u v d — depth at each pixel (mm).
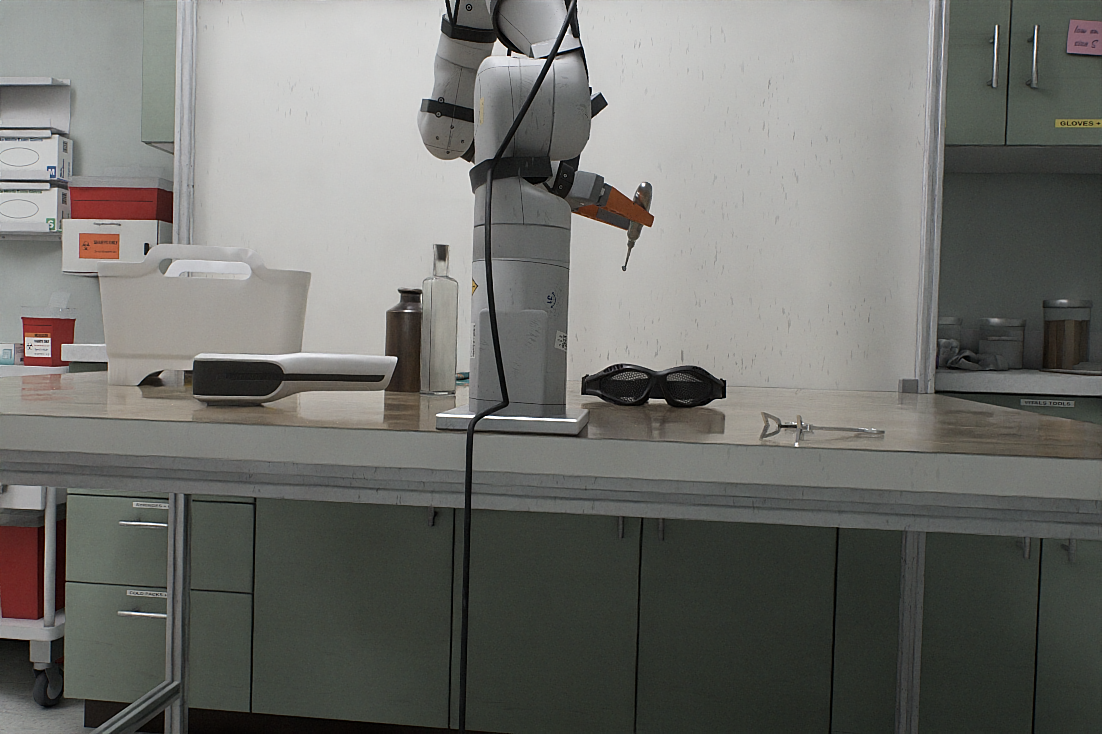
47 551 2202
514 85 799
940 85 1692
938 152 1694
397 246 1861
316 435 798
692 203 1783
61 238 2662
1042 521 742
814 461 749
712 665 1879
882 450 744
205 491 822
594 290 1819
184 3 1864
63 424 826
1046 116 2026
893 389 1759
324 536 1972
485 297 816
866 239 1750
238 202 1894
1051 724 1803
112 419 821
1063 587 1794
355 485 814
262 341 1321
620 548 1896
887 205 1750
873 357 1757
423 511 1945
